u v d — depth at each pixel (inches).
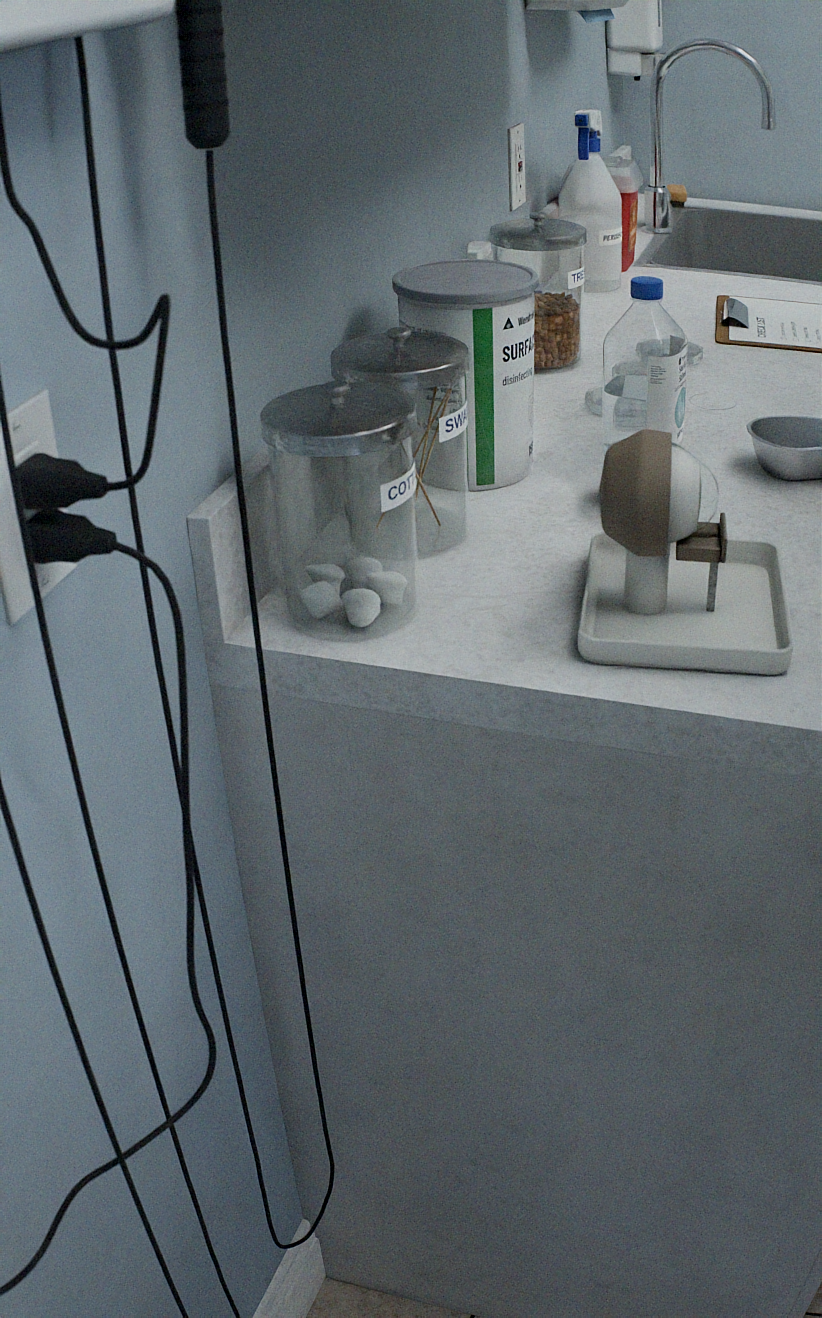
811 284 67.67
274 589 38.40
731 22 82.10
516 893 37.02
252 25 32.41
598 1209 44.39
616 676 33.34
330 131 38.90
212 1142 41.22
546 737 33.72
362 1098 45.16
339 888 39.46
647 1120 40.63
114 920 29.70
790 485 43.44
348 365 36.81
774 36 81.51
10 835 23.49
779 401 50.83
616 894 35.75
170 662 34.33
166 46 28.44
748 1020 36.65
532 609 36.60
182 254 31.40
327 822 38.11
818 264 85.28
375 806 37.10
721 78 84.90
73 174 26.03
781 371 54.18
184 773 28.05
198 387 33.50
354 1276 53.61
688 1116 39.87
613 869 35.30
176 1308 39.57
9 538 26.02
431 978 40.25
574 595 37.20
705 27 83.05
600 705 32.59
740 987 36.05
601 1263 46.48
